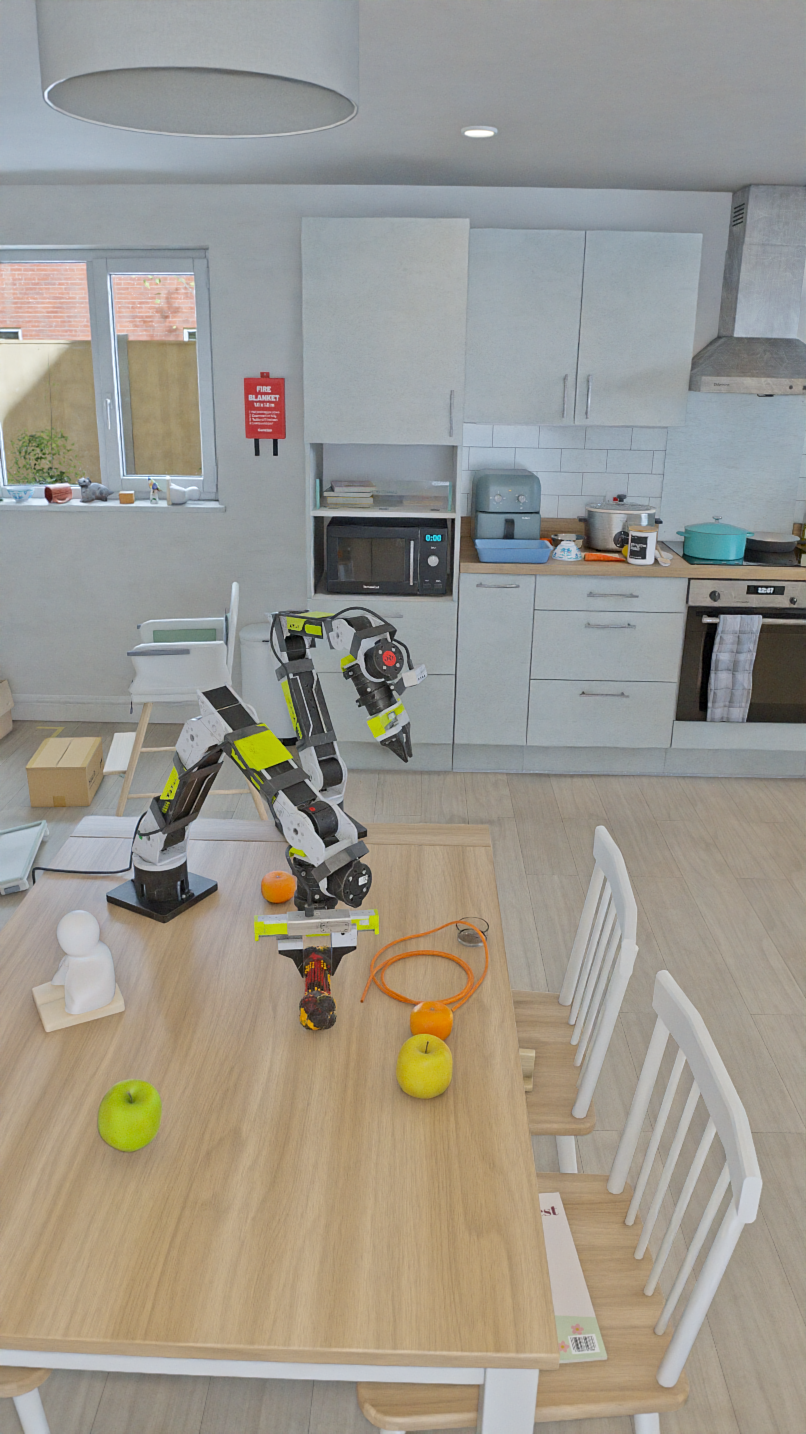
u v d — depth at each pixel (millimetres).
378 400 3735
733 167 3486
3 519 4512
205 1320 1005
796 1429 1635
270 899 1773
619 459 4367
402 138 3142
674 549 4240
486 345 3922
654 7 1905
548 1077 1800
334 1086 1341
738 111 2695
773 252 3852
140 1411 1656
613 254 3801
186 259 4269
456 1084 1348
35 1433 1301
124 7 1021
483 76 2420
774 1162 2210
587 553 3981
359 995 1535
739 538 4017
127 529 4517
